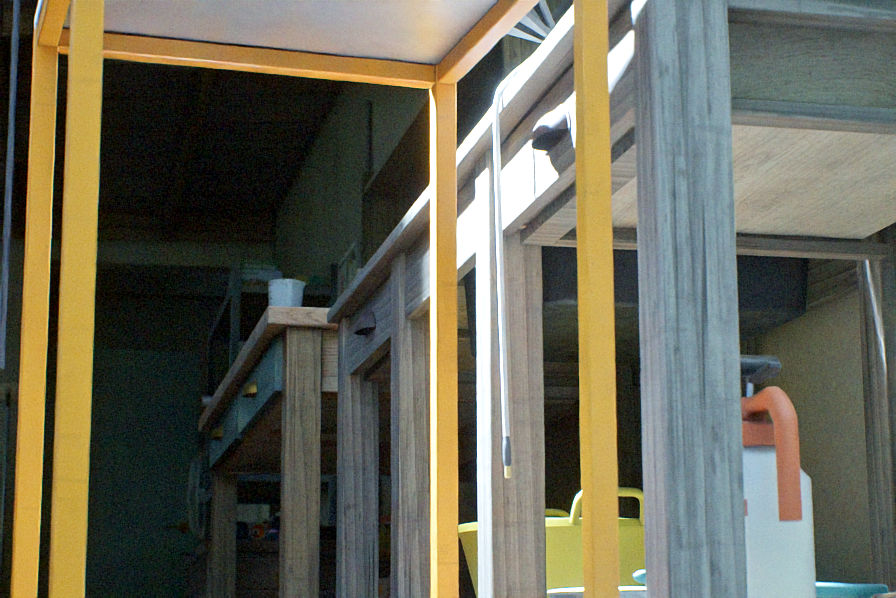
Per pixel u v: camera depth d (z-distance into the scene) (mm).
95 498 10596
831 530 2586
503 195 2161
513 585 2117
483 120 2149
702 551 1499
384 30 1879
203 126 8145
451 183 1966
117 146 8425
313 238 8293
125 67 7228
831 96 1704
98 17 1422
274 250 9866
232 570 5010
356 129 7131
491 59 4149
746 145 1841
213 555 5006
